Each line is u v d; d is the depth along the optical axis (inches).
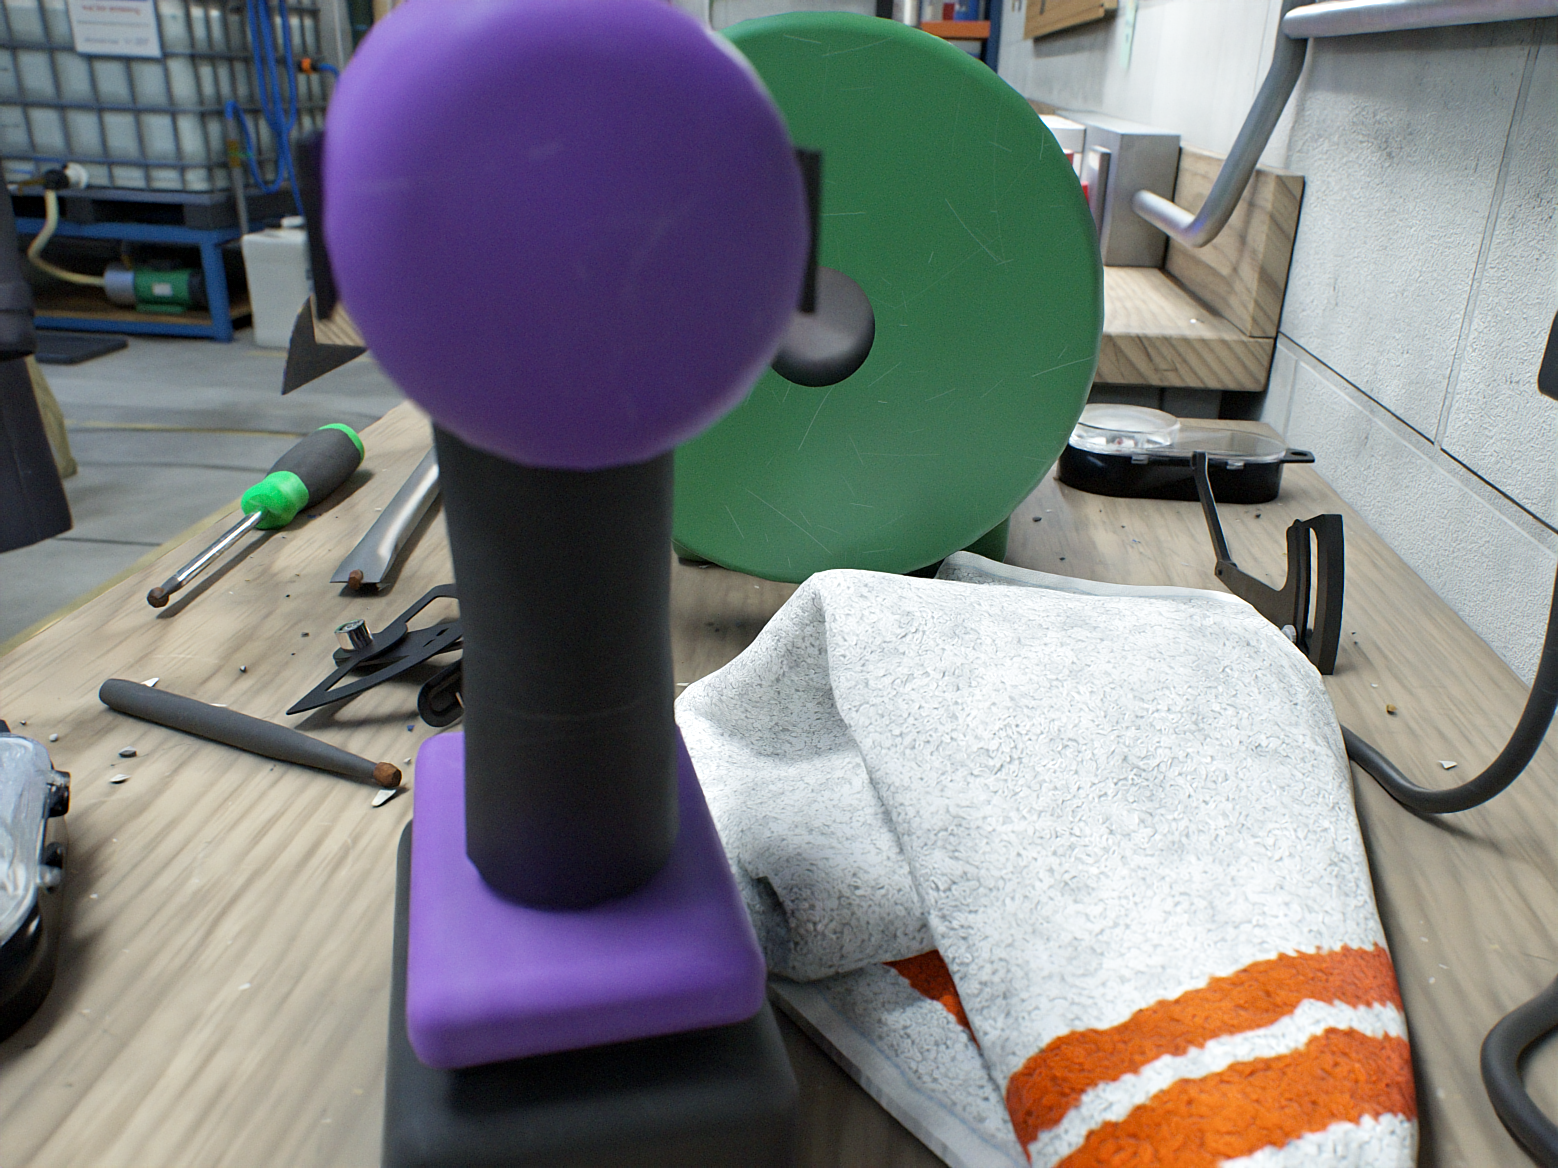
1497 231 21.08
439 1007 8.06
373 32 6.39
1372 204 26.85
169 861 13.78
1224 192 32.95
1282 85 31.88
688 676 18.24
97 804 14.78
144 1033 11.40
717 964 8.49
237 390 168.60
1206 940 10.86
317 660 18.39
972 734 12.52
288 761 15.76
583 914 8.85
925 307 16.49
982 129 15.62
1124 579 22.25
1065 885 11.46
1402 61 25.80
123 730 16.38
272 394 167.26
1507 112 21.07
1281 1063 9.65
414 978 8.32
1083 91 76.50
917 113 15.62
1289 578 19.72
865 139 15.79
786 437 17.32
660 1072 8.81
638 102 5.39
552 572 7.79
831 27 15.36
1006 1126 10.41
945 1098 10.66
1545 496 18.94
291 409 160.61
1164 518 25.39
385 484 26.00
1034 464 17.13
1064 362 16.58
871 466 17.36
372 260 5.42
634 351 5.77
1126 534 24.45
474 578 7.94
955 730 12.55
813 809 13.51
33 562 111.00
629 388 5.84
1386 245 25.89
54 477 66.86
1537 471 19.22
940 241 16.16
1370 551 23.92
